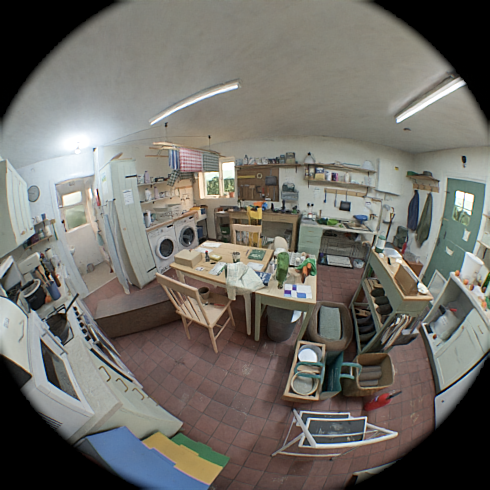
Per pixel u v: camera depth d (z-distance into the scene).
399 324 0.559
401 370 0.538
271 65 0.606
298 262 1.383
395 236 2.074
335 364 0.844
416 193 1.540
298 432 0.418
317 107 1.196
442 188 0.843
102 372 0.323
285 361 1.084
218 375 0.975
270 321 1.258
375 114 0.904
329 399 0.629
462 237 0.506
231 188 3.468
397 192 1.813
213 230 3.998
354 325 1.294
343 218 2.616
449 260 0.744
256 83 0.872
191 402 0.695
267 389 0.838
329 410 0.533
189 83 0.776
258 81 0.838
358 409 0.431
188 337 1.326
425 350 0.525
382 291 1.039
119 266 1.661
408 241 1.918
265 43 0.376
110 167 1.343
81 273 2.222
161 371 0.926
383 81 0.368
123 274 1.705
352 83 0.579
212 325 1.077
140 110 0.979
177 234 2.770
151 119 1.231
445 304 0.566
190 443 0.281
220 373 0.996
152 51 0.295
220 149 3.095
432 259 1.144
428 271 1.204
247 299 1.196
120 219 1.643
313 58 0.445
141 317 1.271
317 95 0.941
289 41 0.331
